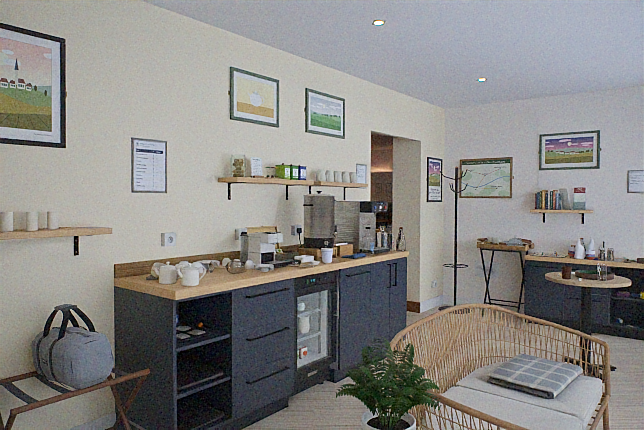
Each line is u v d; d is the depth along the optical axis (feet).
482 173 19.190
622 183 16.208
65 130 8.107
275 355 9.620
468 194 19.566
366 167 15.502
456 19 10.152
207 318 9.156
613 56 12.653
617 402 10.382
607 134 16.464
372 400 4.865
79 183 8.375
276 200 12.287
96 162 8.606
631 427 9.226
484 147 19.162
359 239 13.035
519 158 18.321
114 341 8.928
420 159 18.562
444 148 20.229
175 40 9.851
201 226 10.453
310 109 13.228
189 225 10.207
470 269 19.599
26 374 7.537
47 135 7.910
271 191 12.138
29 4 7.686
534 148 17.974
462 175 19.713
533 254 17.145
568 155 17.212
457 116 19.848
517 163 18.371
